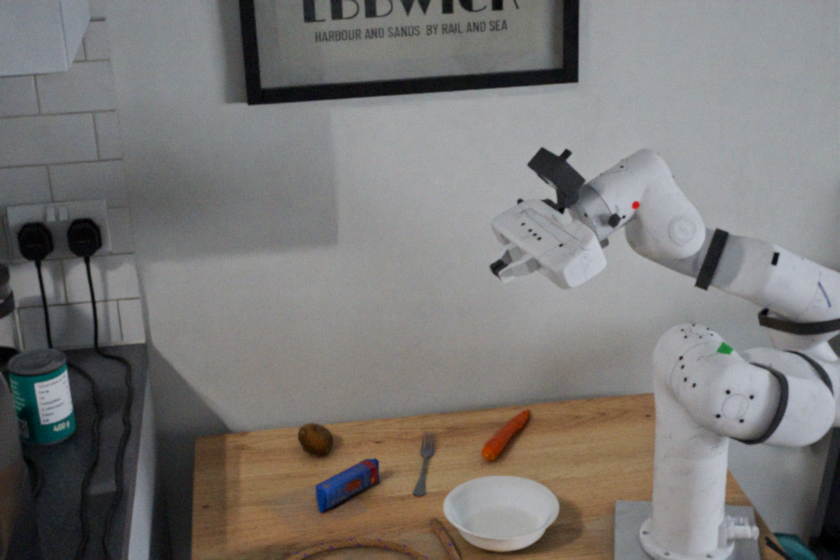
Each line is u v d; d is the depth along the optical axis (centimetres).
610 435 213.2
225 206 206.6
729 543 181.0
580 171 212.5
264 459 209.9
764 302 183.5
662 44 206.4
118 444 182.3
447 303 218.1
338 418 223.3
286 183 206.5
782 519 243.8
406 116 205.1
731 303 225.3
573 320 222.4
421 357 221.1
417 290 216.4
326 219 209.7
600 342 224.7
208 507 197.7
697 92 210.2
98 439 183.8
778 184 218.2
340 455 210.3
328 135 204.6
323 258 212.1
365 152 206.4
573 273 169.3
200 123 201.1
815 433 167.2
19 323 208.1
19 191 200.2
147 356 213.4
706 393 161.9
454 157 208.7
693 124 212.1
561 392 227.3
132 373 202.0
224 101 200.4
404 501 197.4
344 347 218.5
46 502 169.3
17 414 182.2
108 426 187.1
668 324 225.2
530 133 208.9
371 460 201.3
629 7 203.5
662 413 174.2
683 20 205.4
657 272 221.2
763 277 181.2
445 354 221.5
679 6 204.5
